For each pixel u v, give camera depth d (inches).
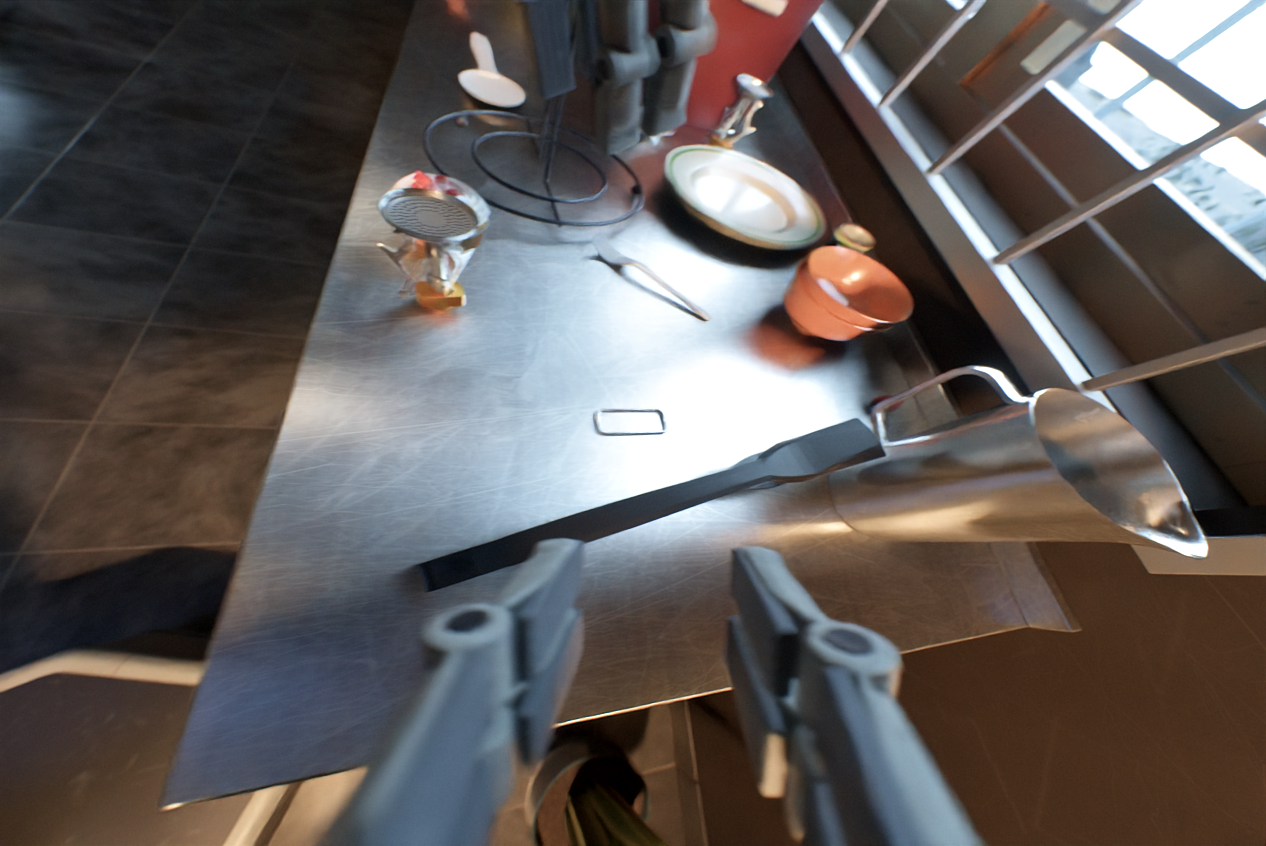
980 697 15.42
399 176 14.12
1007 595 14.11
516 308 13.07
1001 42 19.18
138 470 33.80
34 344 35.54
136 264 41.42
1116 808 12.08
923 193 17.35
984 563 14.47
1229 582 10.51
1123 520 9.67
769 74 22.11
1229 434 12.64
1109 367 13.77
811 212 21.00
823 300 14.83
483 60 18.89
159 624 30.03
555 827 26.84
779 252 19.90
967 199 17.35
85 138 46.03
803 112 26.42
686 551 11.05
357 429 9.80
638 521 9.37
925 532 11.33
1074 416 10.63
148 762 20.74
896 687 18.44
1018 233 17.42
